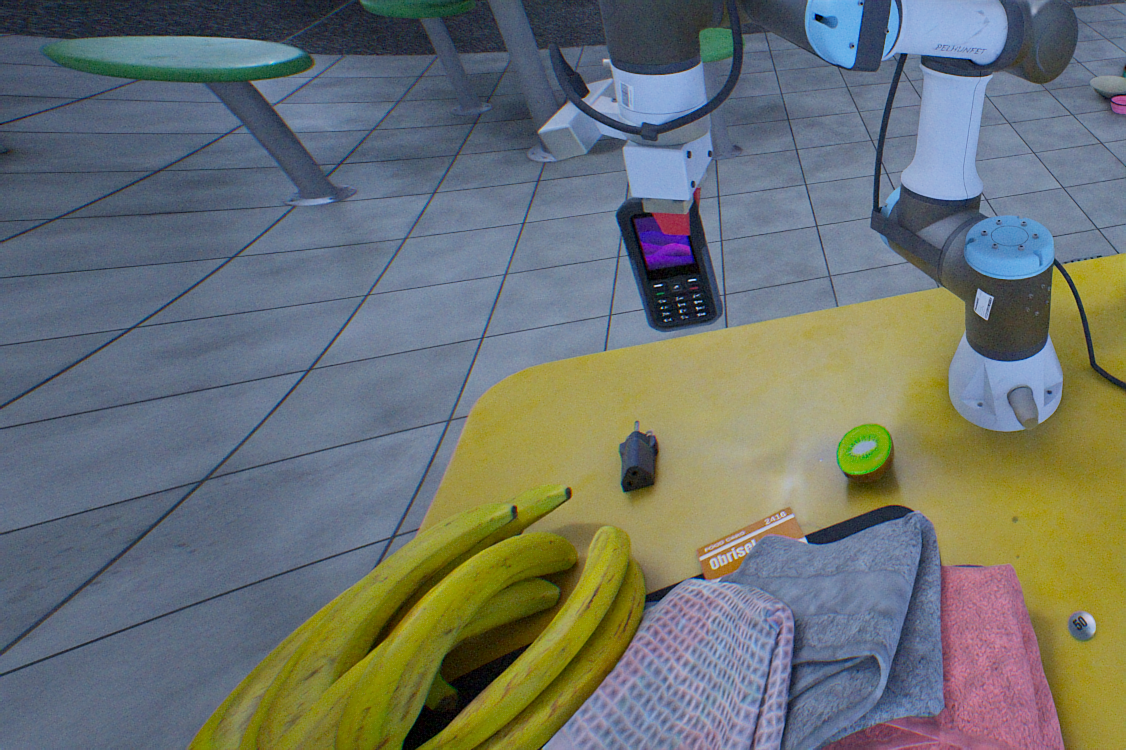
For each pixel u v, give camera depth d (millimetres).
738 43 555
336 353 2009
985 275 726
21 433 1874
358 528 1593
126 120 3032
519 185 2738
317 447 1765
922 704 509
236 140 2953
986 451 781
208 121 3065
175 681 1429
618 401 835
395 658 551
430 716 587
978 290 742
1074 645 617
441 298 2190
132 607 1536
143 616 1520
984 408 801
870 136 3134
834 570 597
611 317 2124
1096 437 800
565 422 809
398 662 550
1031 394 782
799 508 721
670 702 553
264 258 2353
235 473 1730
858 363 889
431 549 619
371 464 1716
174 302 2196
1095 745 559
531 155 2918
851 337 928
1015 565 675
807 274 2307
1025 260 715
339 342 2043
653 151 580
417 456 1726
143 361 2020
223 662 1436
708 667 561
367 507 1630
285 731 569
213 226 2490
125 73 2296
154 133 2964
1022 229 758
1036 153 3028
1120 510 725
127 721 1400
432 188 2708
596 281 2264
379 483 1675
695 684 557
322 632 593
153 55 2369
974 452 780
